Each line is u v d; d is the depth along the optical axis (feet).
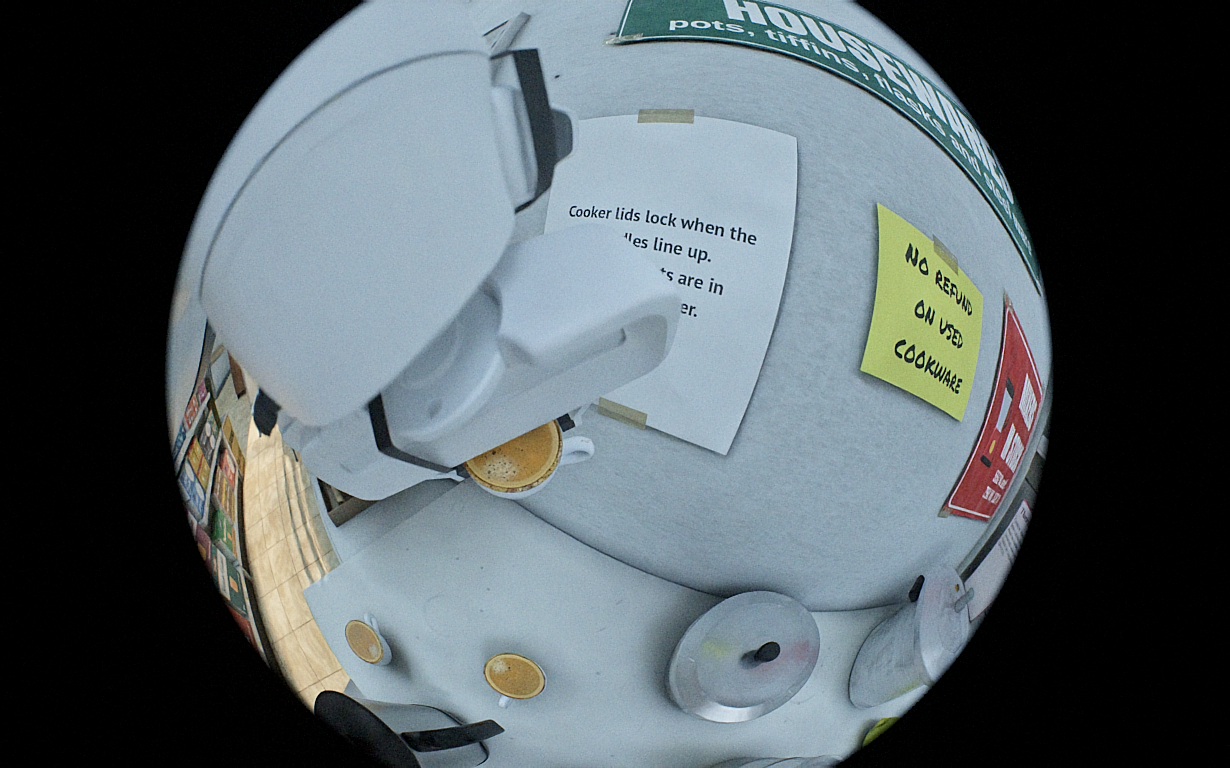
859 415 0.522
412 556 0.860
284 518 1.446
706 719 0.236
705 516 0.850
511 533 1.181
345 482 0.259
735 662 0.467
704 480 0.812
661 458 0.861
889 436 0.470
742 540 0.807
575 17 0.323
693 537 0.902
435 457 0.351
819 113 0.278
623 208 0.658
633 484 0.949
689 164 0.537
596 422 0.938
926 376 0.348
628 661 0.639
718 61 0.329
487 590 0.854
